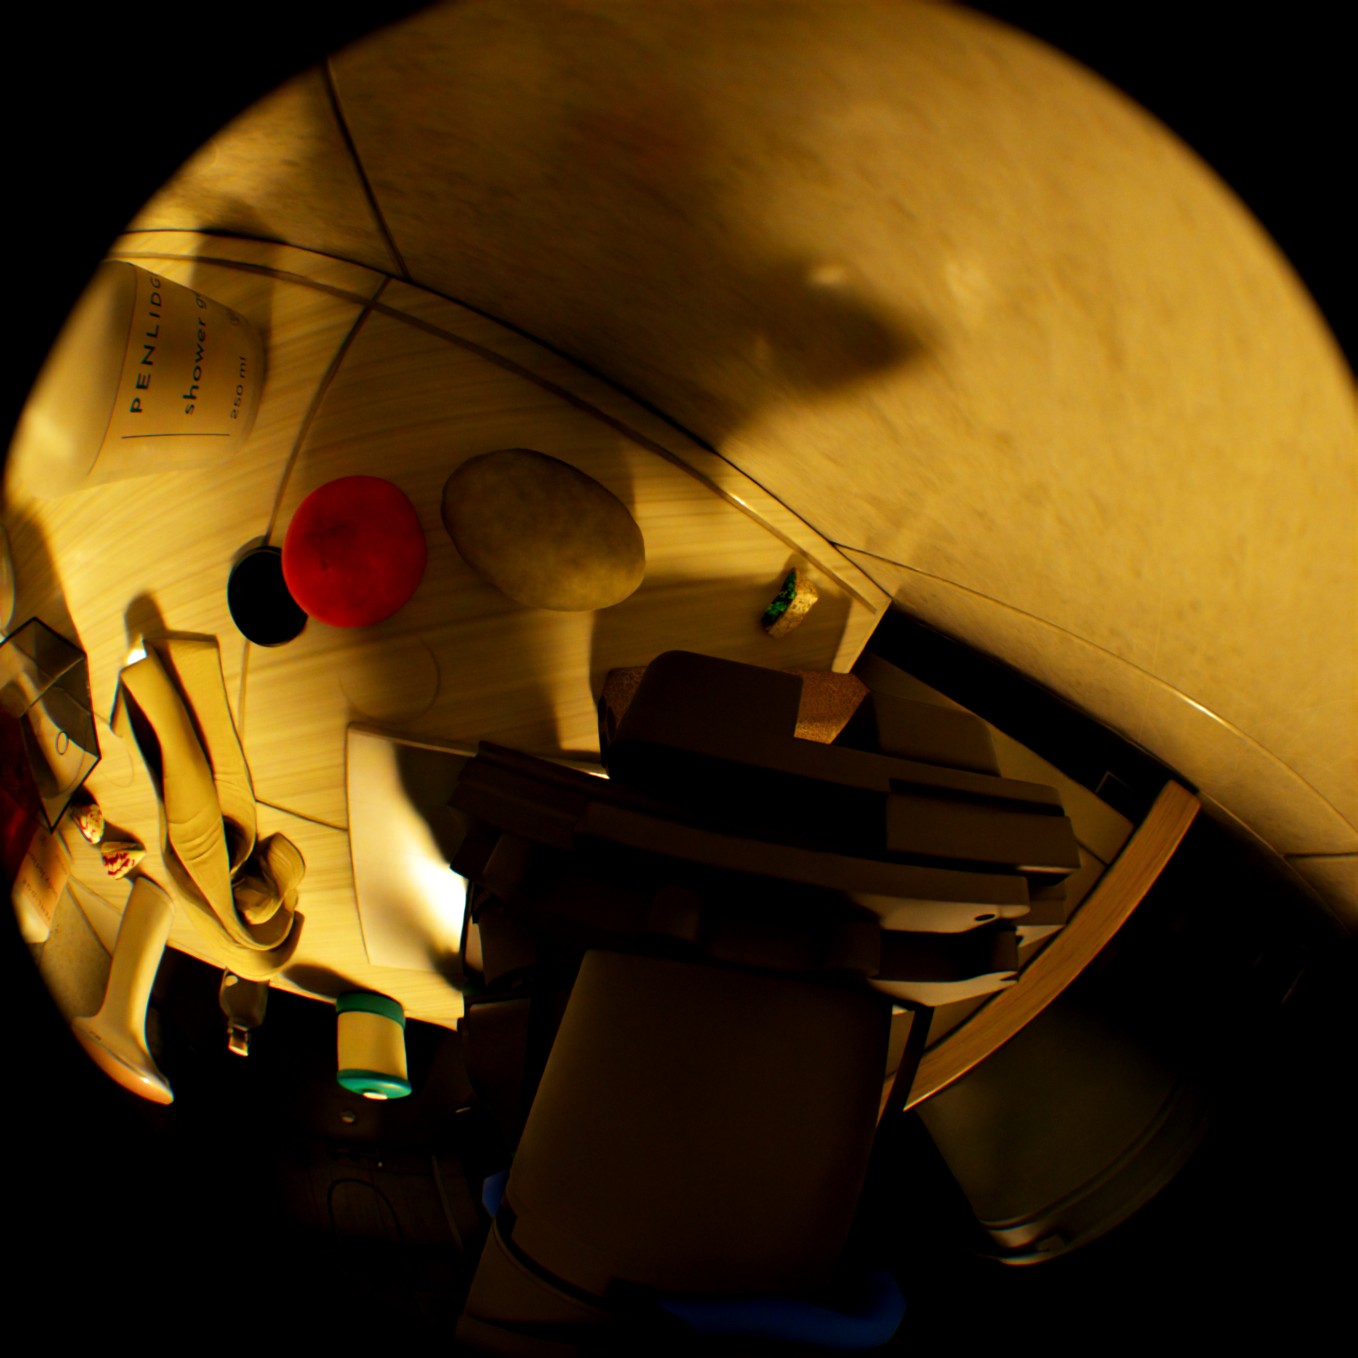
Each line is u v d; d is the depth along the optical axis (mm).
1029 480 68
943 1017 204
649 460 179
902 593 247
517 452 142
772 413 117
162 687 95
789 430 123
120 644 83
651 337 102
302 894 185
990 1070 180
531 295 97
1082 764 346
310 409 108
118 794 93
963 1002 199
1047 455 57
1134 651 90
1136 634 82
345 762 173
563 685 209
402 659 169
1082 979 203
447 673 181
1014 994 157
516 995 169
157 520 81
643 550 172
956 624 228
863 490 136
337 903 199
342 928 208
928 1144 1297
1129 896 130
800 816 53
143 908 93
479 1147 856
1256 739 51
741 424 139
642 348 112
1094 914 142
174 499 84
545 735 216
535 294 96
